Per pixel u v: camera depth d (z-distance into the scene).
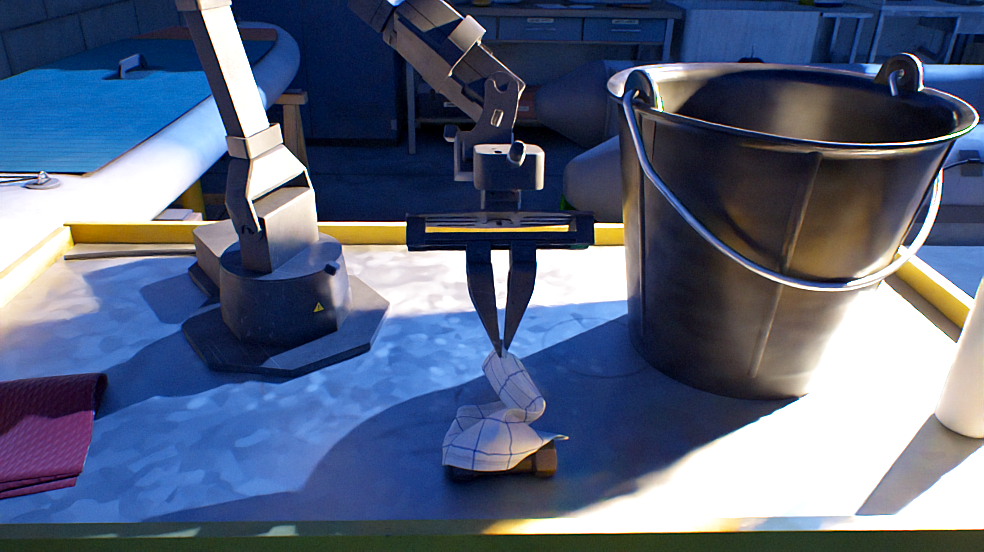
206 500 0.545
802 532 0.493
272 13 4.127
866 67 3.050
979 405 0.610
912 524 0.499
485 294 0.558
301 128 2.813
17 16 2.384
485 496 0.554
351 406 0.652
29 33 2.451
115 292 0.836
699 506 0.549
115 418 0.630
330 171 4.092
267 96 2.241
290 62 2.645
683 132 0.567
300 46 4.214
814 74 0.754
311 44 4.211
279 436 0.612
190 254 0.932
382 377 0.693
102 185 1.357
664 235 0.630
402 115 4.902
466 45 0.555
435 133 4.844
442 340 0.756
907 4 4.248
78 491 0.550
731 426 0.636
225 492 0.552
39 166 1.390
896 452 0.609
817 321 0.620
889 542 0.500
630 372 0.709
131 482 0.560
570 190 2.159
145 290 0.842
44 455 0.580
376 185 3.896
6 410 0.611
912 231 2.133
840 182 0.538
